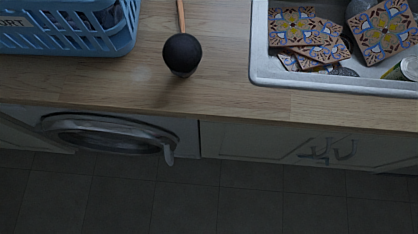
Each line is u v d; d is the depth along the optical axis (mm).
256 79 601
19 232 1324
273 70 610
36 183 1395
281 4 934
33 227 1332
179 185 1404
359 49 886
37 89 590
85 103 582
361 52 856
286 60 857
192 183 1409
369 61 855
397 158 1037
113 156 1444
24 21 472
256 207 1378
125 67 609
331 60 832
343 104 591
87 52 591
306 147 954
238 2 667
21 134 1043
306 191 1405
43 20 478
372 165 1202
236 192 1399
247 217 1363
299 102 590
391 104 593
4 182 1394
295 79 604
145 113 604
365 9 823
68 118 821
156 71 607
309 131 775
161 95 590
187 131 923
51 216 1349
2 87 590
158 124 872
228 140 985
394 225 1362
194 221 1353
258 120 586
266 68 611
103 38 532
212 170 1430
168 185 1404
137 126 848
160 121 839
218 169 1432
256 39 633
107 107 587
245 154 1198
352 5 847
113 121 822
